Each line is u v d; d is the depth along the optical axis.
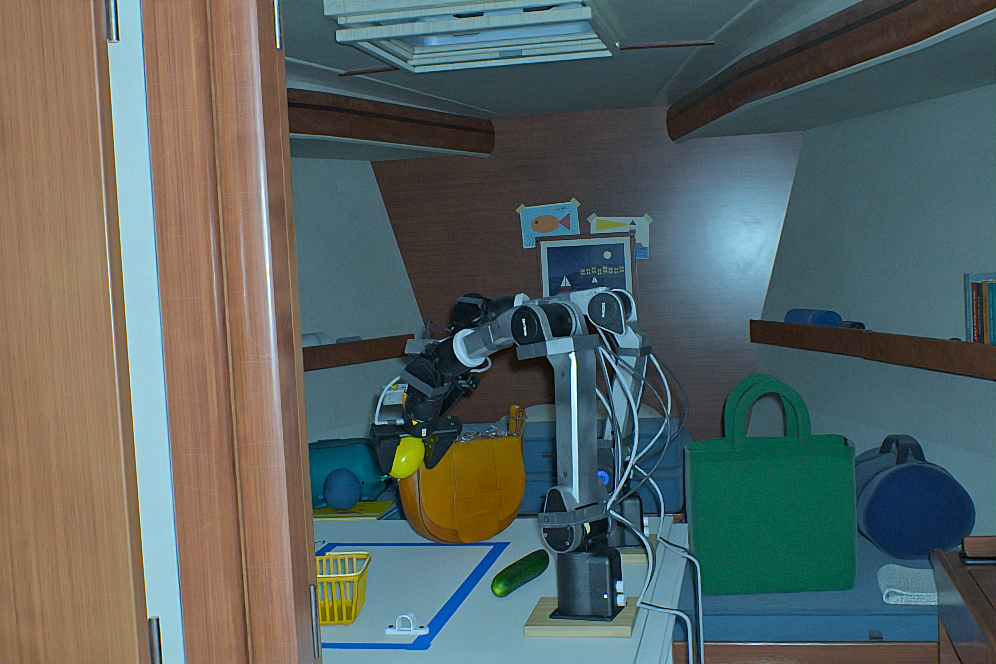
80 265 1.209
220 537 1.220
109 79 1.217
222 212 1.253
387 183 4.605
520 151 4.499
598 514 1.719
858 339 3.342
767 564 2.535
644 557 2.055
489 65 3.210
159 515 1.295
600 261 4.460
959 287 3.169
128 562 1.219
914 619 2.396
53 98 1.203
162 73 1.201
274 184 1.261
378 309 4.423
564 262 4.486
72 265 1.210
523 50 3.189
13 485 1.237
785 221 4.315
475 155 4.432
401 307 4.530
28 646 1.245
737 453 2.521
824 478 2.518
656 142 4.401
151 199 1.275
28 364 1.225
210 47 1.253
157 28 1.200
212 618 1.227
